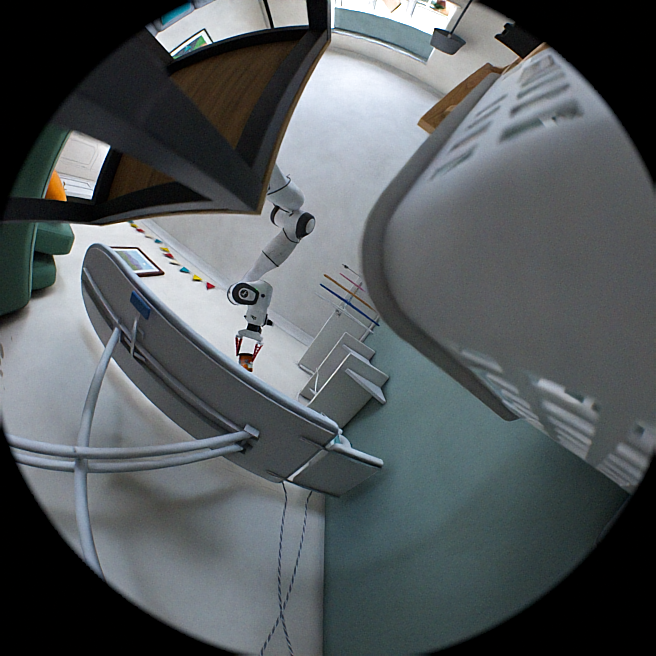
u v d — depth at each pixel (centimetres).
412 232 10.1
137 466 18.4
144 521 14.3
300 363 151.6
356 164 164.7
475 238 5.7
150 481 26.0
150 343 38.3
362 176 168.0
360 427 77.4
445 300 8.7
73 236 29.2
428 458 39.5
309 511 50.0
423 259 9.4
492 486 20.3
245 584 13.9
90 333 39.6
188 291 130.0
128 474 21.9
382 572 18.7
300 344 191.2
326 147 159.5
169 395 41.8
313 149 159.9
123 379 43.5
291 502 50.5
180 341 38.1
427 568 14.0
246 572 18.1
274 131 15.5
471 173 5.4
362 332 146.5
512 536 8.5
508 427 26.2
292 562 27.3
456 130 10.8
